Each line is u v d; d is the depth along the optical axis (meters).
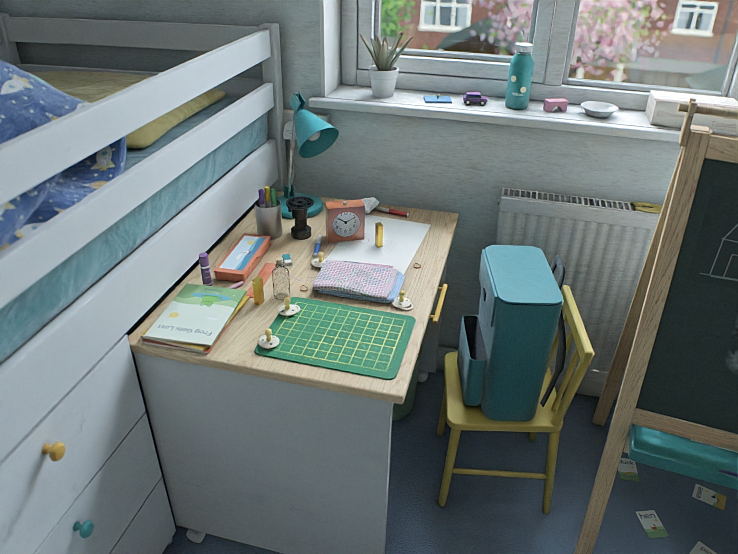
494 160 1.798
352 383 1.179
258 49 1.649
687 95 1.672
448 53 1.858
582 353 1.423
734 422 1.310
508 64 1.809
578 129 1.660
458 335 2.151
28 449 1.004
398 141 1.845
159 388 1.326
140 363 1.301
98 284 1.154
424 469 1.835
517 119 1.689
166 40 1.807
